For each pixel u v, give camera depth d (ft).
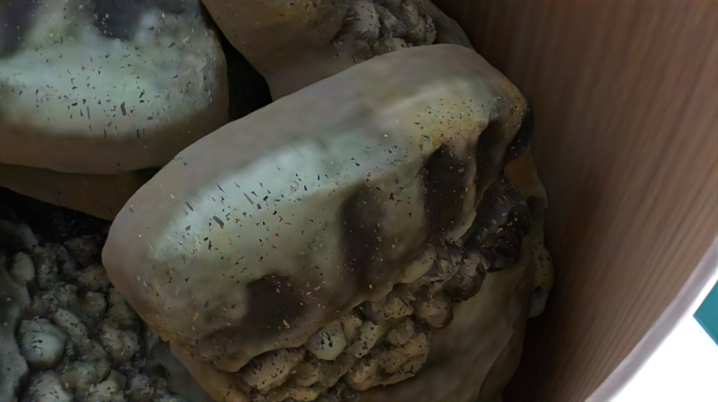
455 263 0.980
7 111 0.943
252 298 0.898
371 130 0.899
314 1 0.978
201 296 0.882
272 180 0.871
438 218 0.954
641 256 0.857
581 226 1.088
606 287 0.968
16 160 0.972
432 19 1.148
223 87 0.980
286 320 0.919
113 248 0.887
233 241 0.869
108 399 1.090
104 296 1.136
